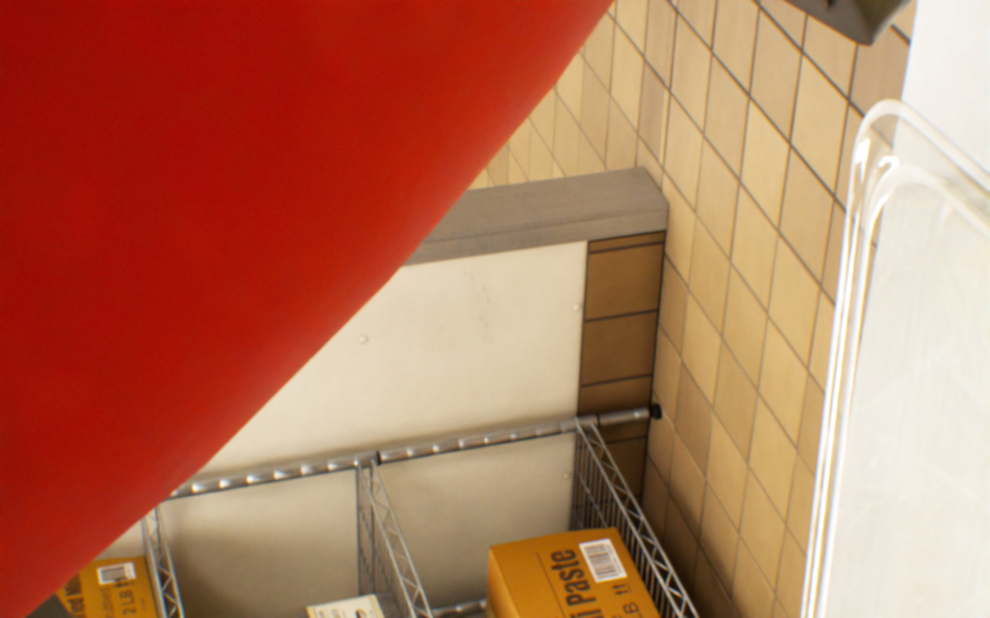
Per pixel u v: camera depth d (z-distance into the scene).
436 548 3.715
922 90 0.550
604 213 3.362
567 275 3.427
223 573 3.593
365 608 3.235
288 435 3.450
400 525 3.654
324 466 3.443
